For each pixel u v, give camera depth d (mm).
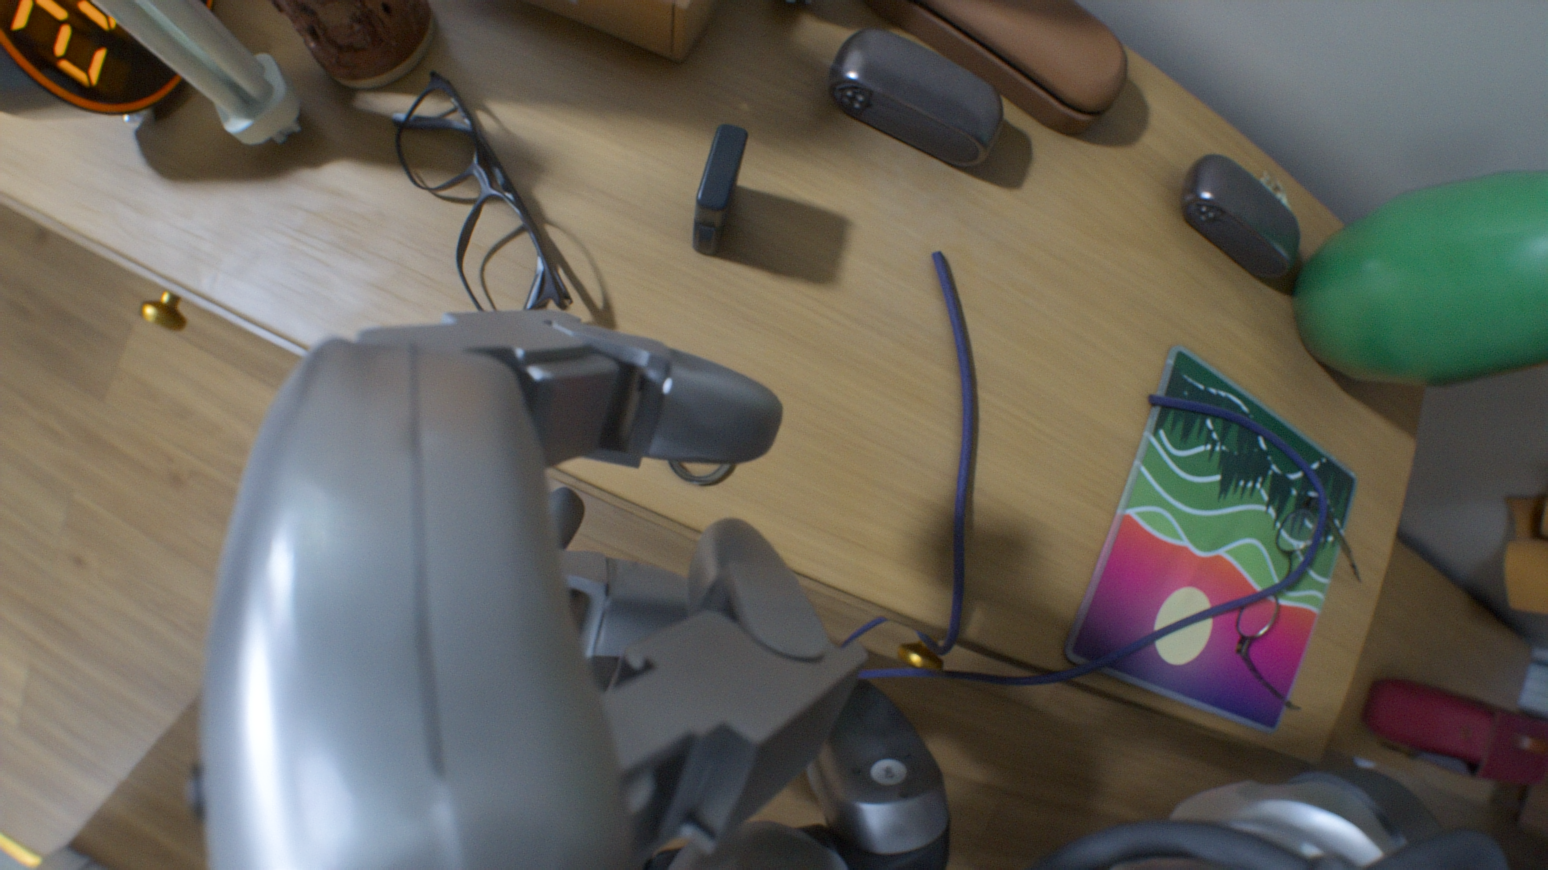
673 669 90
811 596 1135
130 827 847
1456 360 261
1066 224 330
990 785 1206
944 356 314
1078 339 330
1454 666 929
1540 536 573
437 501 59
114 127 225
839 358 303
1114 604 330
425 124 259
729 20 293
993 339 319
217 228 241
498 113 270
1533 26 200
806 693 95
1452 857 61
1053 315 327
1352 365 329
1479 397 487
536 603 60
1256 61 324
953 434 314
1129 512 332
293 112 228
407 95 261
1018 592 321
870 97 283
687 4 245
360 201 257
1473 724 673
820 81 303
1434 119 283
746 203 295
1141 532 334
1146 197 342
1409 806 95
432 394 73
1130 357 337
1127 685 336
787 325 298
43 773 805
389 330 91
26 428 818
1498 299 225
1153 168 344
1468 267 234
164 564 889
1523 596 559
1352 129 328
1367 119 314
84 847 818
